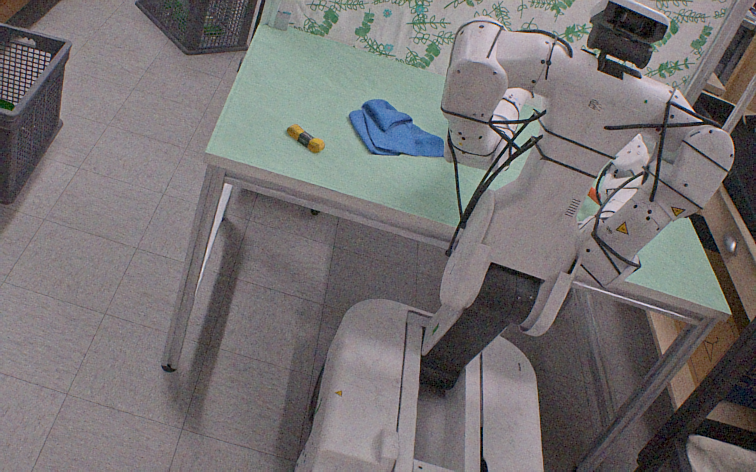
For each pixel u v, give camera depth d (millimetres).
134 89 3096
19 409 1851
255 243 2591
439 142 1915
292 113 1855
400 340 1872
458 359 1817
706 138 1321
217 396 2068
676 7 2071
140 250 2404
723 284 2340
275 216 2732
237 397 2085
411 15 2175
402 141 1876
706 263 1916
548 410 2392
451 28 2187
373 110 1918
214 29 3449
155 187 2660
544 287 1532
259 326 2309
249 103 1833
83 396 1938
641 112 1332
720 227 2248
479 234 1484
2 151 2270
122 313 2188
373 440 1617
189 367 2114
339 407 1659
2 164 2299
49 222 2377
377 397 1712
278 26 2193
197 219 1755
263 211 2734
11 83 2678
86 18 3442
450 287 1560
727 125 1910
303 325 2366
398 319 1927
